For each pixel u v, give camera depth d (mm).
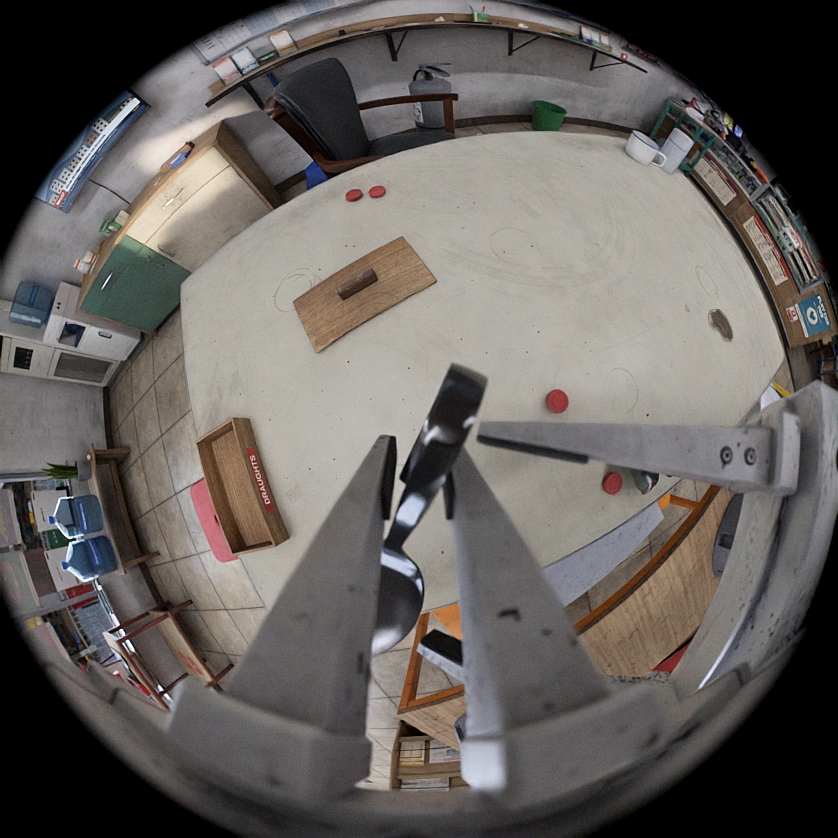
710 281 287
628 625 346
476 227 360
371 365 375
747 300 260
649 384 319
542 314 345
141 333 1380
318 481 381
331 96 421
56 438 815
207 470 376
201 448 377
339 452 378
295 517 385
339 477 377
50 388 772
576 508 333
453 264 363
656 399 317
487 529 51
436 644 73
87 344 926
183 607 1189
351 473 375
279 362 395
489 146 359
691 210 282
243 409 403
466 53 435
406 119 993
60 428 872
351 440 376
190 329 432
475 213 361
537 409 344
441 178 370
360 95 718
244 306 411
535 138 345
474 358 357
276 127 750
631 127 814
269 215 416
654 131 604
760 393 260
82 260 528
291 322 395
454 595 351
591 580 761
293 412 389
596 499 329
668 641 318
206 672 996
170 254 909
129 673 514
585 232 335
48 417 741
